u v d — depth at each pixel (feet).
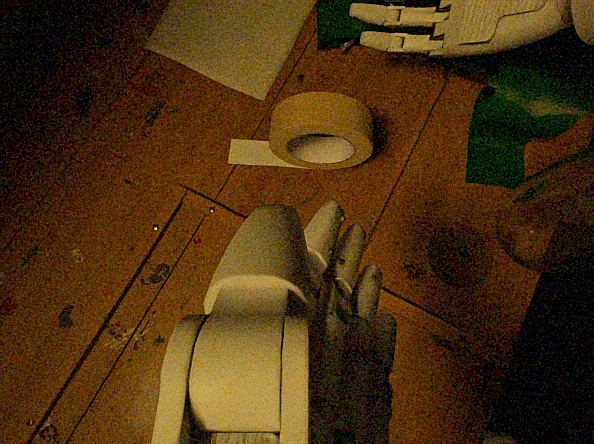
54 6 1.318
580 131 1.148
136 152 1.168
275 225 0.181
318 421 0.302
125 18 1.299
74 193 1.138
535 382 3.603
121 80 1.236
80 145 1.181
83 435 0.968
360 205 1.106
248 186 1.130
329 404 0.334
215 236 1.093
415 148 1.150
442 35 0.924
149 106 1.209
